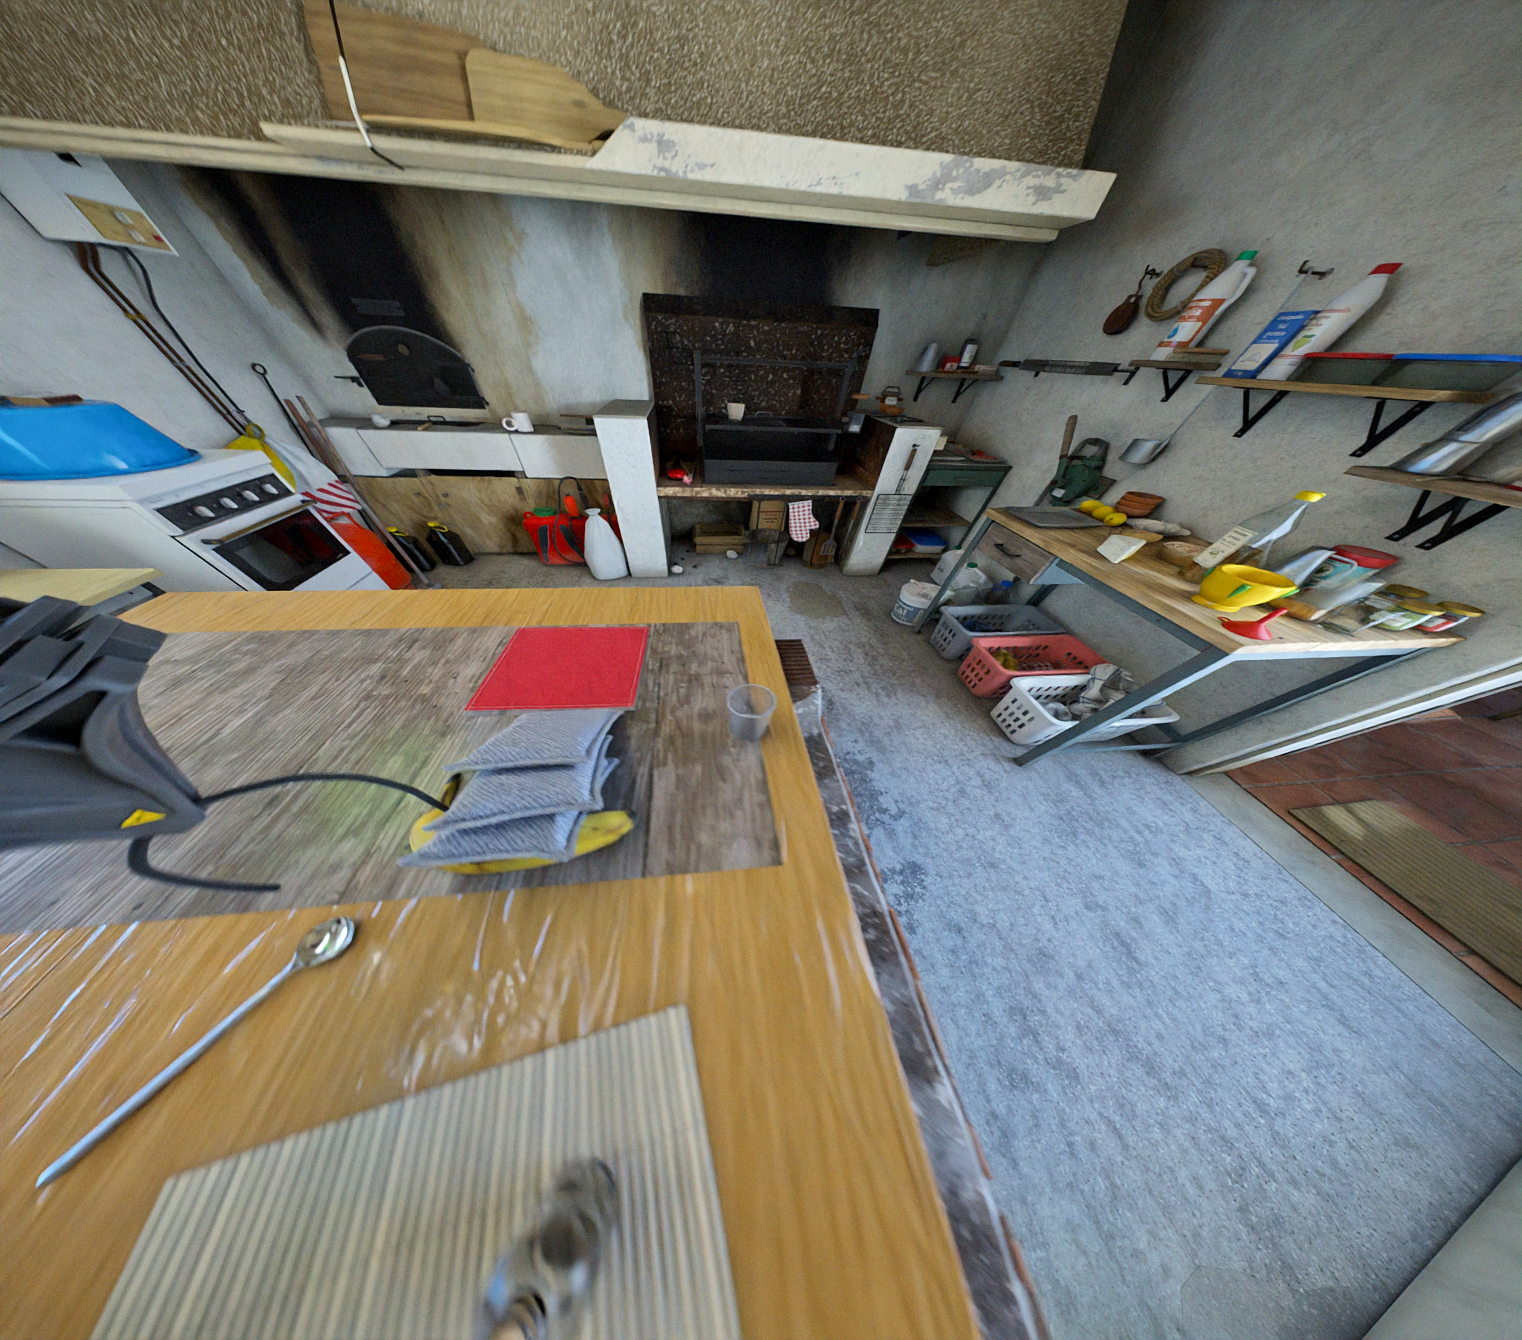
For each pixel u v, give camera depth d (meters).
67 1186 0.188
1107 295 1.587
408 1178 0.193
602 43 0.966
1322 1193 0.710
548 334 1.929
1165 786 1.392
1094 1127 0.760
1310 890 1.131
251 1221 0.182
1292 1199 0.703
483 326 1.882
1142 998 0.919
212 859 0.305
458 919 0.281
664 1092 0.219
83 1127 0.202
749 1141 0.208
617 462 1.857
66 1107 0.207
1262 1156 0.741
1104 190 1.093
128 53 0.902
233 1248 0.176
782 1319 0.170
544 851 0.267
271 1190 0.189
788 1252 0.183
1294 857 1.207
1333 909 1.093
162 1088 0.214
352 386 2.032
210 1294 0.168
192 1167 0.194
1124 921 1.046
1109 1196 0.697
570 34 0.955
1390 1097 0.809
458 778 0.369
